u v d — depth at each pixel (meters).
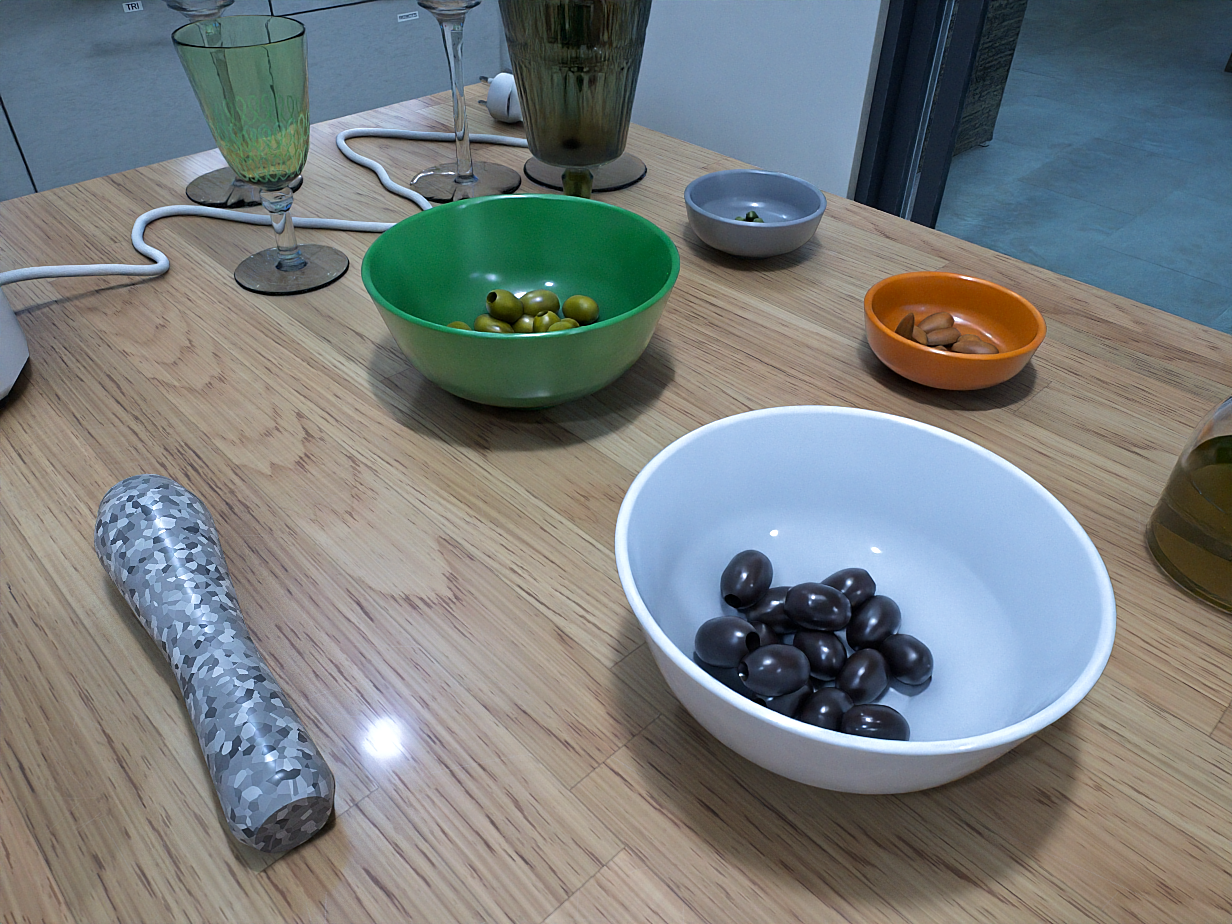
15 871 0.267
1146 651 0.337
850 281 0.560
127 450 0.422
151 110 1.699
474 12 2.068
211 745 0.273
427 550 0.373
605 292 0.489
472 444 0.428
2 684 0.319
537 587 0.358
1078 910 0.263
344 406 0.451
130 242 0.588
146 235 0.597
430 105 0.806
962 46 2.190
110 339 0.497
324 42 1.864
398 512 0.391
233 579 0.359
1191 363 0.492
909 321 0.464
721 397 0.461
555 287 0.500
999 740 0.228
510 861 0.272
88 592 0.353
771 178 0.603
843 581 0.327
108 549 0.330
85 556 0.368
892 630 0.319
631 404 0.455
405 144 0.731
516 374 0.394
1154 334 0.515
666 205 0.645
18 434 0.430
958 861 0.274
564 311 0.481
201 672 0.289
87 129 1.640
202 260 0.570
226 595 0.318
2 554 0.368
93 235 0.596
